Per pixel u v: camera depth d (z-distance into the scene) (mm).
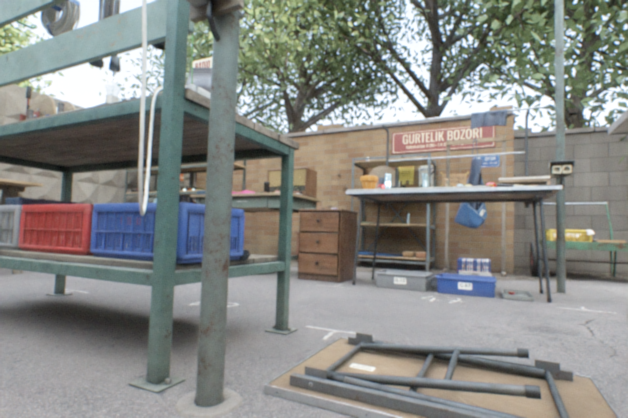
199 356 805
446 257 4366
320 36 7714
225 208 825
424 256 4298
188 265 1037
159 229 923
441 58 8028
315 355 1112
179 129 953
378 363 1058
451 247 4586
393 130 5007
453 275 2822
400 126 4968
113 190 5131
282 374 949
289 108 8050
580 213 4986
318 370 880
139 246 1062
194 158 1690
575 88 4893
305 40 7534
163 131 939
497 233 4372
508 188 2376
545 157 5207
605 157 4906
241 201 3339
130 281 961
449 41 7742
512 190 2396
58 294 2067
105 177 5016
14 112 4064
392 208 4915
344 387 827
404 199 3172
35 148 1649
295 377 882
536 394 714
